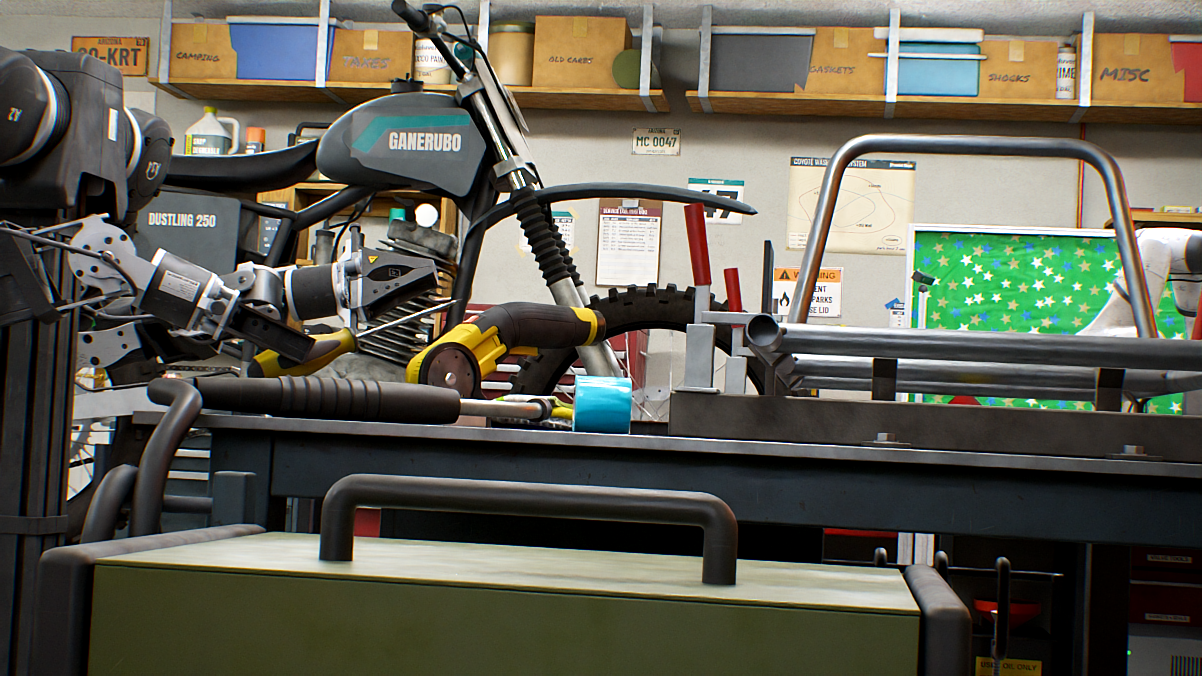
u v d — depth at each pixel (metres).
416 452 1.371
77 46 6.784
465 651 0.873
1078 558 5.573
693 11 6.213
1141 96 5.932
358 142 3.933
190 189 4.035
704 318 1.567
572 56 6.190
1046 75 5.992
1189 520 1.294
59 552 0.901
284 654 0.885
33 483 1.712
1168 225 6.095
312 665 0.883
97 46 6.774
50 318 1.572
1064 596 6.088
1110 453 1.503
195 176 4.042
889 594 0.926
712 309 3.922
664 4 6.130
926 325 5.548
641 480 1.347
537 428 2.046
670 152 6.466
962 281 5.541
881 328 1.438
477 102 3.937
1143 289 1.986
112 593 0.898
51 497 1.736
